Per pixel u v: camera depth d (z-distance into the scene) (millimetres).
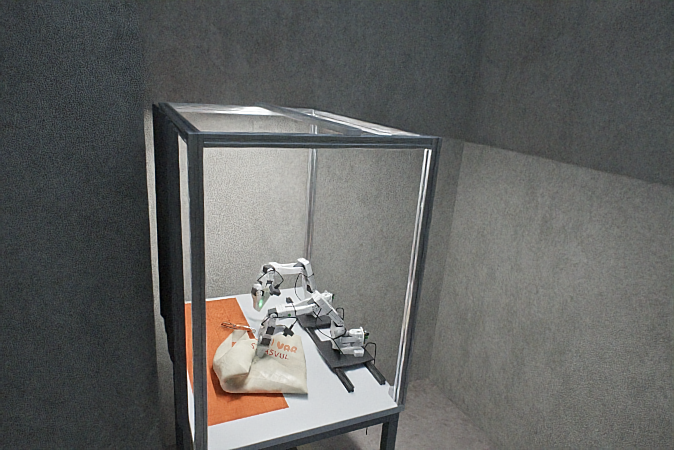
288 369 1443
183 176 1960
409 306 1294
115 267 1273
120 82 1143
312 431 1282
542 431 2206
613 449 1885
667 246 1646
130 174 1217
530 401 2260
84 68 1102
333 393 1426
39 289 1207
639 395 1773
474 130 2481
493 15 2305
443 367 2868
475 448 2459
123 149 1192
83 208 1194
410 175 2468
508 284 2337
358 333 1585
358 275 2522
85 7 1067
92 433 1392
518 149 2221
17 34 1028
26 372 1256
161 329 2127
